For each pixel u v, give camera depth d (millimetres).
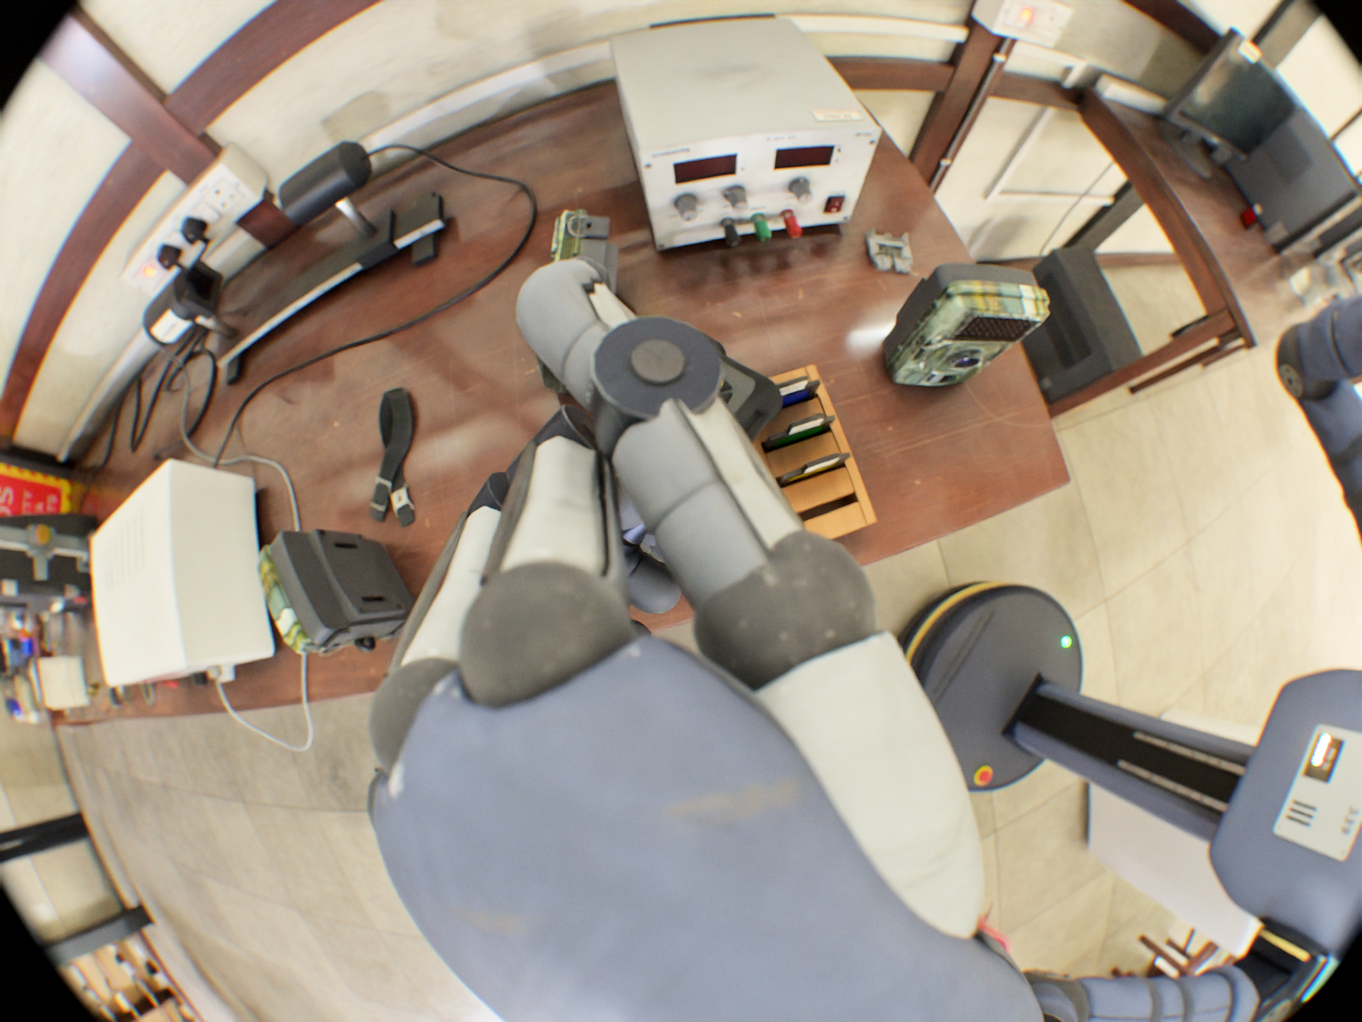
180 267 322
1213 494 1140
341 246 423
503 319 390
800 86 273
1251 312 355
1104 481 1179
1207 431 1177
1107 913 901
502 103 436
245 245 421
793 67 278
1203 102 251
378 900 1060
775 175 311
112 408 456
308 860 1082
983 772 834
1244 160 321
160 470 248
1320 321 129
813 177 317
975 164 738
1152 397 1210
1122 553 1141
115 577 237
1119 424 1203
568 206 407
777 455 328
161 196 242
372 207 429
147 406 422
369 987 967
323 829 1107
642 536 100
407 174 434
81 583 333
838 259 385
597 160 416
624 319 63
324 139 353
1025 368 364
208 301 301
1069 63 401
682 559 51
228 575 305
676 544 52
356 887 1068
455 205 417
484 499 80
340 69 274
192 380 416
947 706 874
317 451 382
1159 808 369
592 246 303
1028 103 538
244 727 1171
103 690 353
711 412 56
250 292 428
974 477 352
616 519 58
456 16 284
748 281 384
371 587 296
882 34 421
